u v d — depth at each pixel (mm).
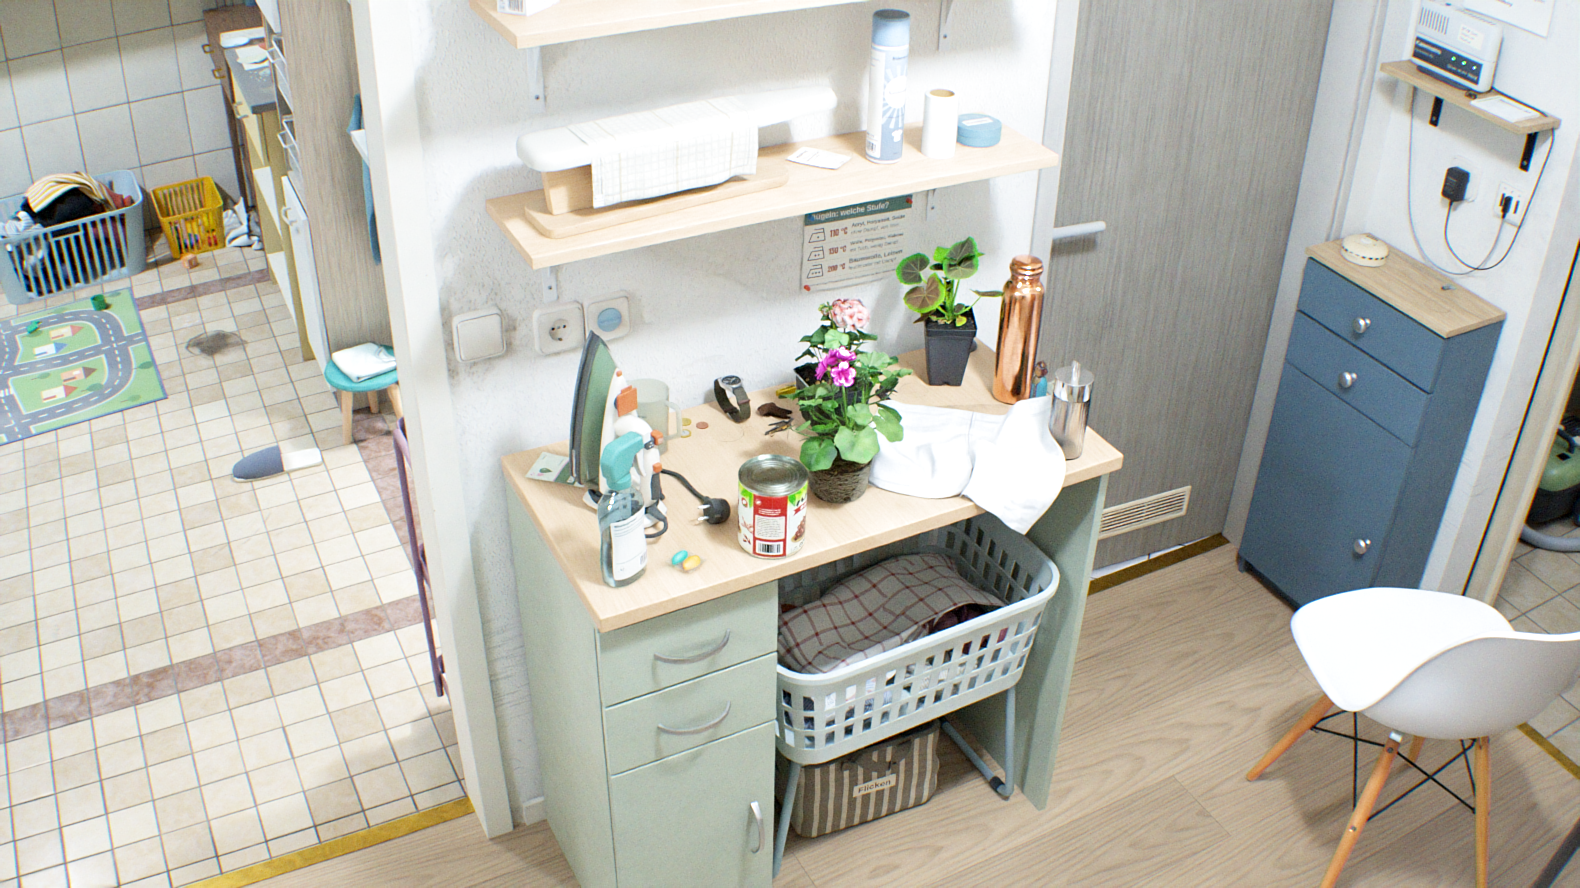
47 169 4703
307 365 4204
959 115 2271
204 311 4486
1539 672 2132
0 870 2563
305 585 3344
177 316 4458
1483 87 2570
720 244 2275
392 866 2648
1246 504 3468
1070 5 2339
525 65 1958
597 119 1975
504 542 2378
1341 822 2774
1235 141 2893
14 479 3677
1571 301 2755
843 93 2235
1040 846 2731
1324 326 2984
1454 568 3110
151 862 2615
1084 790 2856
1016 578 2670
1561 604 3359
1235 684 3122
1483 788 2468
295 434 3889
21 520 3523
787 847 2723
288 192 3790
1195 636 3258
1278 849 2718
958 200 2461
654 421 2358
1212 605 3352
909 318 2550
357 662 3126
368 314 3866
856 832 2758
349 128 3490
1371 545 2999
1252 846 2726
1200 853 2713
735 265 2311
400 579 3374
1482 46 2537
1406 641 2578
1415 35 2680
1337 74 2841
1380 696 2278
